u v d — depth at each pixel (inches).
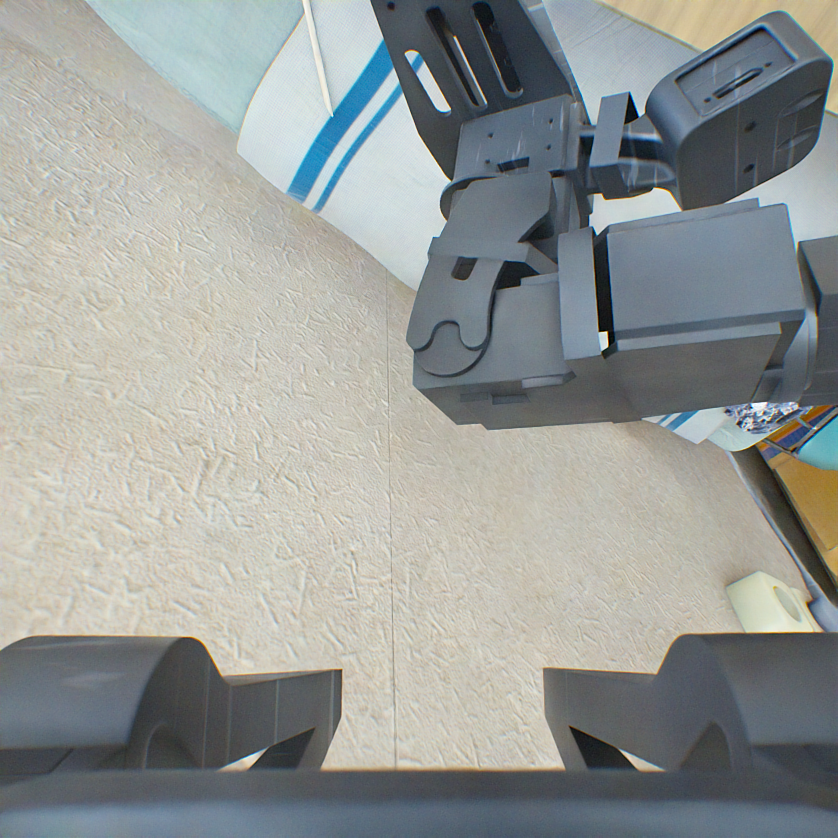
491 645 14.23
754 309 5.49
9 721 2.26
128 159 17.20
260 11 14.49
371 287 21.78
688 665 2.59
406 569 14.03
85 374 11.78
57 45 18.58
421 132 9.52
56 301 12.45
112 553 9.95
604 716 3.56
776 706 2.22
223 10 14.43
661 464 29.55
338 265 21.24
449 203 9.09
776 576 29.97
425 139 9.66
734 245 5.75
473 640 13.96
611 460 25.86
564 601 17.22
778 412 24.03
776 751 2.09
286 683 3.76
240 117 16.18
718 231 5.85
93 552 9.76
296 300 18.16
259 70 15.40
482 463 19.08
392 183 17.77
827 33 13.56
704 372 6.39
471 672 13.31
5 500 9.42
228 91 15.70
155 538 10.59
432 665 12.74
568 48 15.53
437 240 7.87
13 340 11.26
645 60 15.87
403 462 16.52
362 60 15.35
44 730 2.24
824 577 35.08
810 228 19.96
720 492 32.74
